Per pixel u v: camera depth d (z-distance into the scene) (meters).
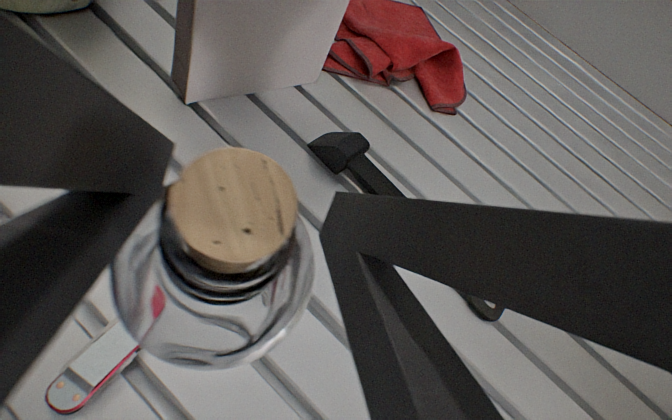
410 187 0.368
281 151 0.329
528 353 0.314
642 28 0.637
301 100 0.373
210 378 0.220
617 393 0.317
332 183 0.330
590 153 0.519
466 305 0.311
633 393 0.334
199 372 0.220
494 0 0.700
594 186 0.477
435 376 0.052
